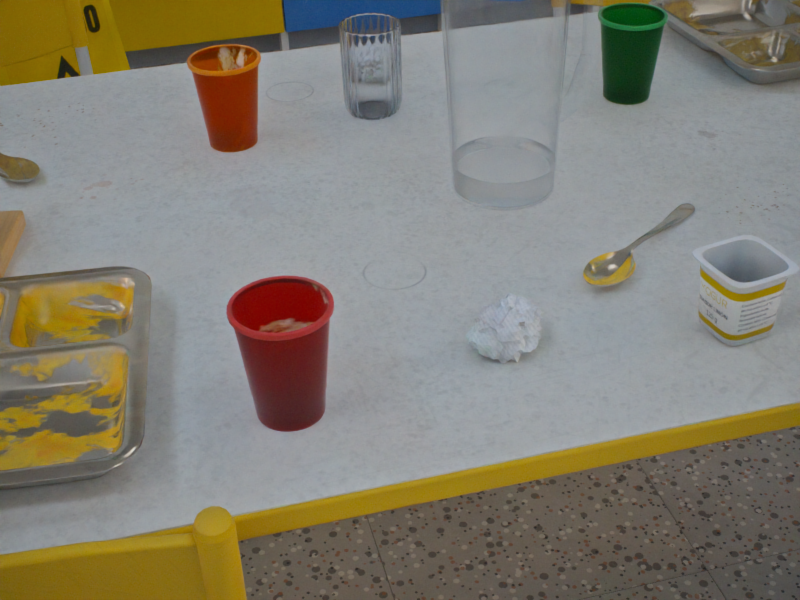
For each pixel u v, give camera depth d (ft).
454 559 4.996
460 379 2.901
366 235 3.496
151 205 3.689
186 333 3.099
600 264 3.276
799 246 3.375
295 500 2.559
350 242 3.465
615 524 5.141
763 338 3.007
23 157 3.998
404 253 3.405
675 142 3.952
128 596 2.297
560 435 2.714
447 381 2.895
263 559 5.027
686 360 2.939
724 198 3.622
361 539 5.109
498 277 3.283
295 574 4.950
